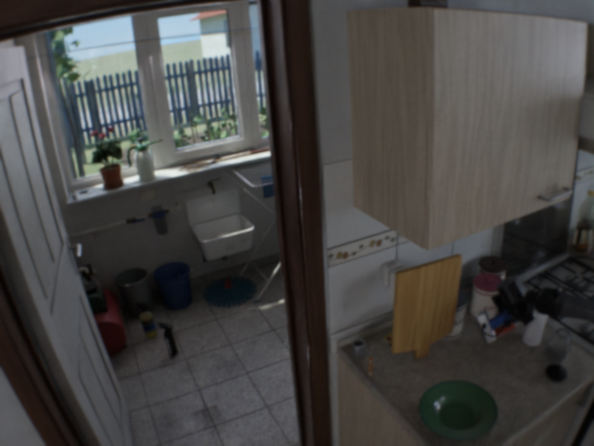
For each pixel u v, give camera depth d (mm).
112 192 2828
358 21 1008
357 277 1388
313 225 1226
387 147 1053
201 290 3419
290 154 1140
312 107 1091
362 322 1479
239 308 3177
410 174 1000
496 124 967
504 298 1203
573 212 1854
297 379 1575
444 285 1270
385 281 1408
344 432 1603
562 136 1102
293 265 1326
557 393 1152
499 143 994
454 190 982
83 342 1682
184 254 3359
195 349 2801
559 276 1736
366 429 1409
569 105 1072
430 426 1084
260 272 3337
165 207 3155
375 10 937
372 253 1380
